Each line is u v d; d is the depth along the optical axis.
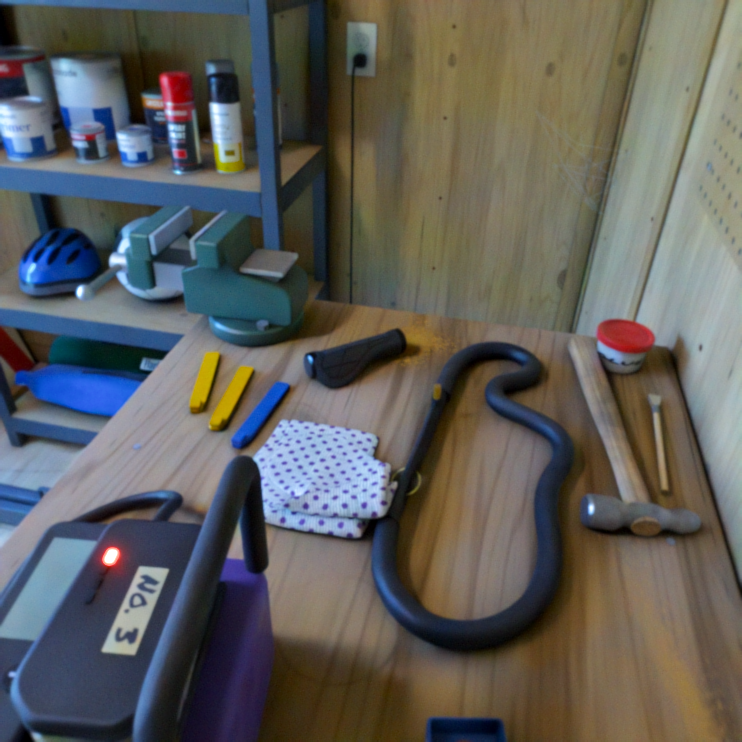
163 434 0.679
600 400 0.710
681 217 0.894
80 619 0.323
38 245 1.710
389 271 1.841
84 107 1.546
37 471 1.896
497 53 1.479
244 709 0.370
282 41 1.565
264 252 0.833
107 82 1.541
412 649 0.485
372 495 0.565
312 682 0.462
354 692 0.457
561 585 0.537
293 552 0.557
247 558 0.410
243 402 0.727
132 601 0.332
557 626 0.505
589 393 0.728
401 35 1.502
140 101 1.717
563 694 0.460
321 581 0.533
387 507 0.568
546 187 1.620
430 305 1.872
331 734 0.432
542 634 0.499
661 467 0.649
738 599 0.529
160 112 1.548
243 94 1.655
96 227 1.971
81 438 1.891
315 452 0.646
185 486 0.618
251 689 0.387
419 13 1.469
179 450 0.659
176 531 0.371
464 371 0.791
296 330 0.845
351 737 0.431
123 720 0.283
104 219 1.949
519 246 1.719
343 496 0.569
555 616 0.512
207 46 1.609
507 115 1.548
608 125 1.506
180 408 0.715
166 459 0.648
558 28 1.426
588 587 0.536
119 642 0.313
